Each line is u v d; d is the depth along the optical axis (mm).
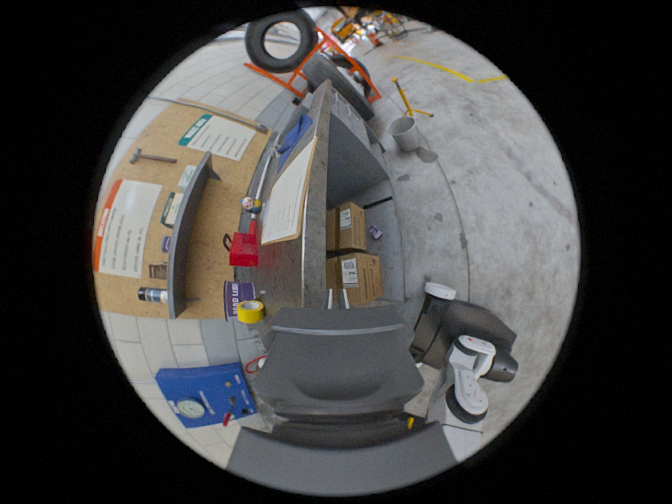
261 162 691
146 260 177
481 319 322
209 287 435
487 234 428
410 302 771
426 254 734
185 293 324
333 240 906
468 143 429
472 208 499
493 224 395
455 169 556
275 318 71
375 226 883
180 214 262
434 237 700
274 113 759
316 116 235
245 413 254
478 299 435
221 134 433
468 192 509
